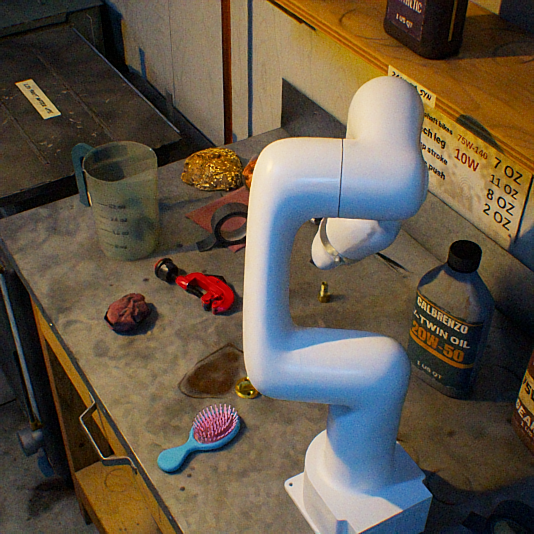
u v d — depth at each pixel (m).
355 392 0.879
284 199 0.838
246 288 0.879
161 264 1.360
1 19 2.081
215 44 1.864
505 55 1.038
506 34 1.080
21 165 1.613
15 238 1.460
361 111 0.876
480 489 1.085
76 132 1.700
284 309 0.881
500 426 1.160
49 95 1.808
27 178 1.582
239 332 1.293
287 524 1.047
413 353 1.205
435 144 1.325
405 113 0.858
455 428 1.158
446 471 1.105
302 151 0.838
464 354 1.134
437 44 1.013
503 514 0.983
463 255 1.068
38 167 1.608
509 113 0.937
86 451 1.898
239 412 1.177
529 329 1.283
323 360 0.876
